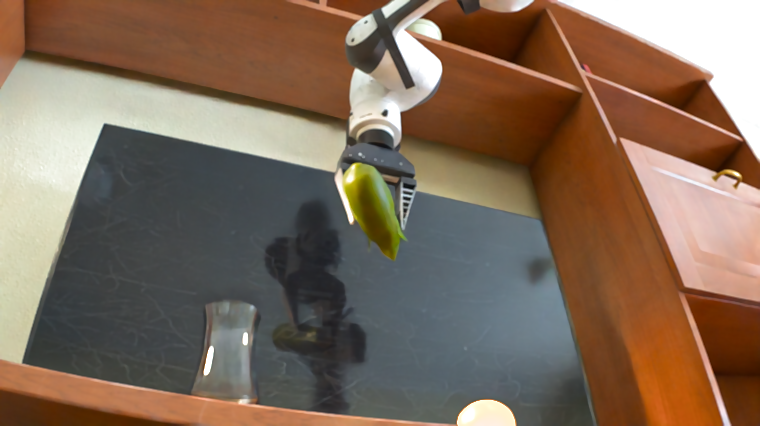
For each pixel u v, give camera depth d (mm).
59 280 823
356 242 1084
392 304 1020
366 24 918
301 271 999
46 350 748
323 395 864
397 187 948
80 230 892
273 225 1041
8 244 1057
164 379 791
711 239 1238
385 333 976
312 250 1036
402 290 1048
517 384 999
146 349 810
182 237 956
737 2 2274
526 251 1232
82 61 1459
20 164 1185
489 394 966
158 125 1408
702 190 1383
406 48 934
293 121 1590
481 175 1727
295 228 1055
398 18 896
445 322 1035
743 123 2826
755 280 1204
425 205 1214
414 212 1189
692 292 1100
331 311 967
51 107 1321
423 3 883
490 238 1219
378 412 876
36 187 1165
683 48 2484
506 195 1708
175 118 1444
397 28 906
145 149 1048
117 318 823
